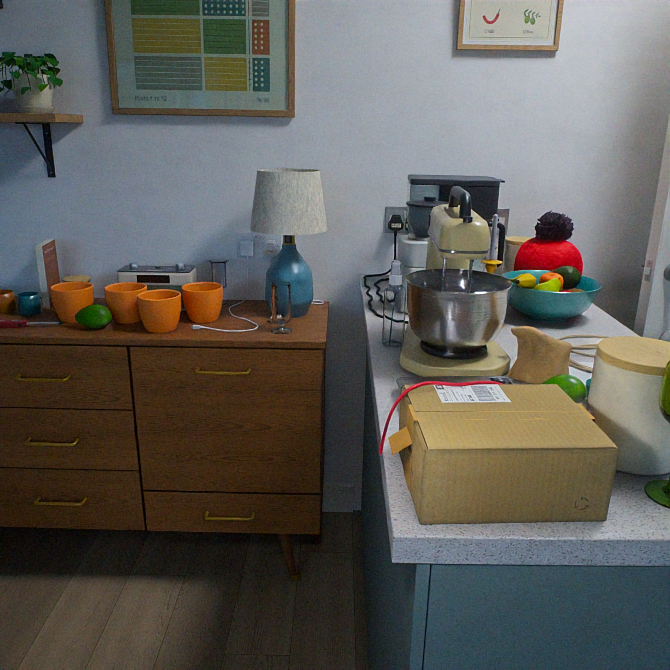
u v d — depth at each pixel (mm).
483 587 754
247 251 2002
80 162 1955
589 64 1848
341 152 1938
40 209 2003
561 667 793
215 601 1877
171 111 1887
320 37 1834
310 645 1720
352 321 2110
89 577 1966
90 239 2032
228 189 1977
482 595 758
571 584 752
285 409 1740
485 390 879
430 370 1175
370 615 1633
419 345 1290
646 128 1903
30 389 1730
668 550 733
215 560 2057
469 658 790
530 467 732
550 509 752
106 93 1890
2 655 1662
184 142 1933
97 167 1960
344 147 1933
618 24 1812
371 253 2037
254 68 1854
